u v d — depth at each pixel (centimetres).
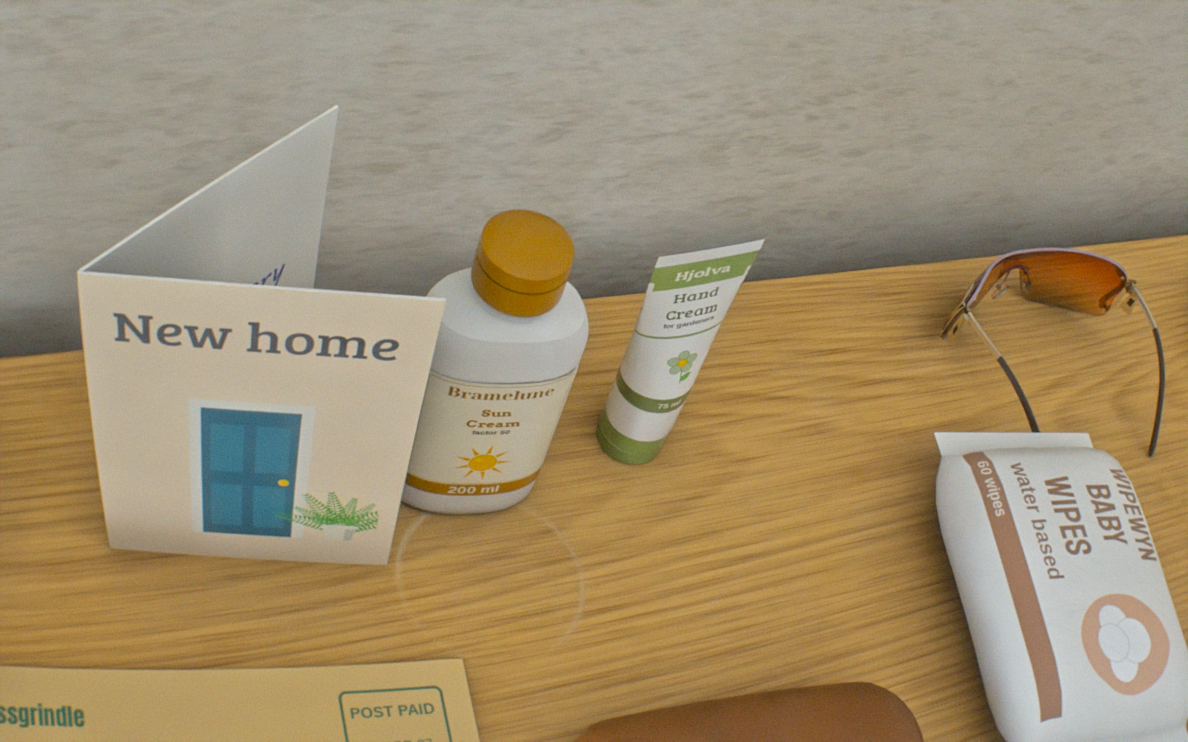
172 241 42.1
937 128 75.5
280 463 47.4
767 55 65.2
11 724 42.3
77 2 46.4
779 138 70.6
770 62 65.7
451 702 50.3
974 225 85.4
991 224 86.1
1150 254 87.6
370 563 53.9
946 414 70.9
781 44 65.0
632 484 61.3
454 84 58.5
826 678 57.2
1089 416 74.4
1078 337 78.9
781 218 76.3
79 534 49.7
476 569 55.6
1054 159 83.1
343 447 47.3
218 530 50.1
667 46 62.0
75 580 48.3
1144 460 73.3
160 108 52.4
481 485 55.2
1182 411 77.4
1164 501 71.5
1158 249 88.3
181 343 41.3
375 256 65.2
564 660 53.9
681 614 57.3
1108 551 59.1
